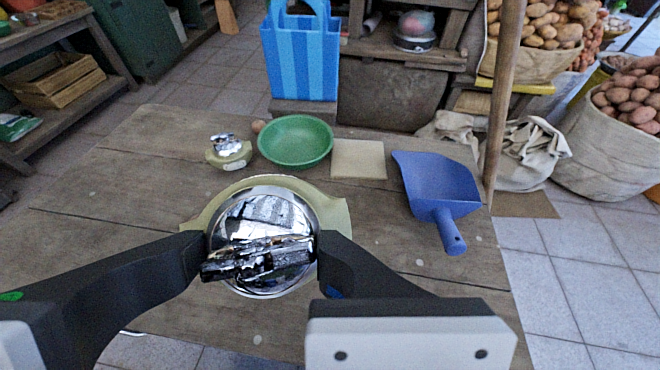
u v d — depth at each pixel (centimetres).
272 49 96.8
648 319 110.5
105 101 203.6
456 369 5.0
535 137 129.1
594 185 142.5
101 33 179.1
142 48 200.0
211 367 95.3
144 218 46.2
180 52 240.3
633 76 123.1
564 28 122.3
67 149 167.4
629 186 134.5
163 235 44.1
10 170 154.4
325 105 112.5
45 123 161.1
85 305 7.5
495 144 45.1
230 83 226.9
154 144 58.9
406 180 50.8
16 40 135.7
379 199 50.5
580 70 165.2
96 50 201.3
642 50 302.3
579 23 122.4
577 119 140.0
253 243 10.3
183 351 98.2
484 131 186.6
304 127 60.1
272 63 101.1
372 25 152.0
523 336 35.7
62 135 176.1
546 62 129.6
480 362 5.0
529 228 138.5
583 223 141.6
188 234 11.5
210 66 246.1
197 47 272.5
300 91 110.6
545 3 120.3
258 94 216.7
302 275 12.2
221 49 271.0
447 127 133.0
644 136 116.8
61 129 164.8
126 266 8.8
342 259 9.3
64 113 168.3
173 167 54.4
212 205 13.1
